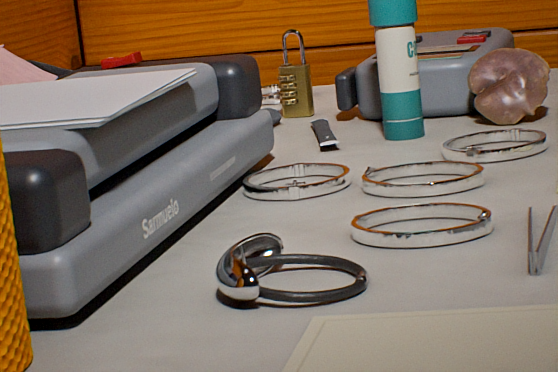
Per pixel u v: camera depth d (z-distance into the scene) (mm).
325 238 698
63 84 791
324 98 1156
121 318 600
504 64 953
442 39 1111
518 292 574
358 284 595
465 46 1041
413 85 930
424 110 1001
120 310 612
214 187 776
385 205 754
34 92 770
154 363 536
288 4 1380
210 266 669
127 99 699
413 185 761
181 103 789
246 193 810
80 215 604
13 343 535
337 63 1382
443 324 540
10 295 534
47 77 1145
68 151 609
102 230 621
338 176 802
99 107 682
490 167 820
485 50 1025
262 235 640
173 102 776
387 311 569
